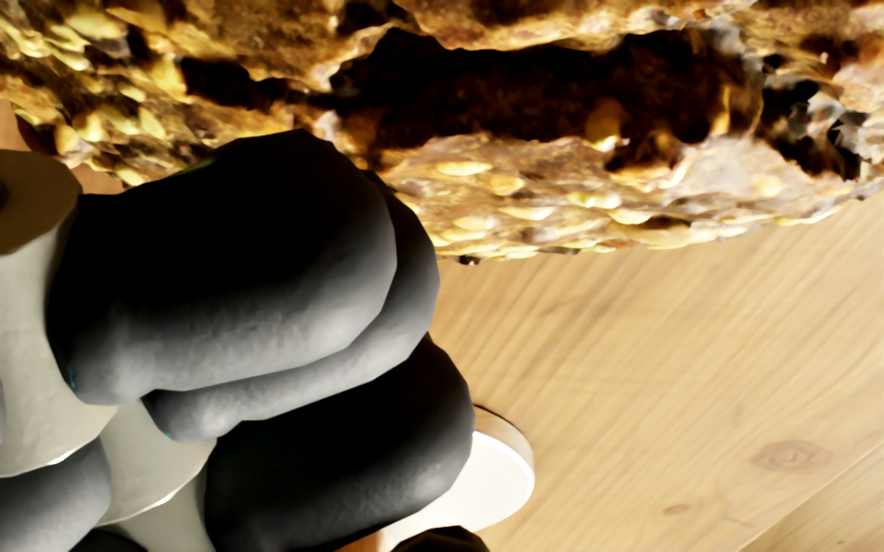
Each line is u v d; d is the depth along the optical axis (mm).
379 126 137
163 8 132
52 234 58
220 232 59
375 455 82
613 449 310
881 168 155
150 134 147
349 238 61
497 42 126
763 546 558
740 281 253
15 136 216
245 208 60
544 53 132
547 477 322
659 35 131
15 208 59
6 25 140
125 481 74
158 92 140
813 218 159
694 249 244
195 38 134
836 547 560
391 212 74
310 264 60
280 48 131
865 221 238
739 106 134
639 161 132
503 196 143
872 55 133
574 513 340
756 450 312
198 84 137
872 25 132
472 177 141
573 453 312
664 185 137
